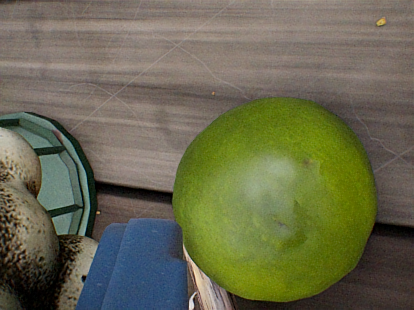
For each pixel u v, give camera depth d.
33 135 0.300
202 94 0.268
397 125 0.234
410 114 0.232
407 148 0.233
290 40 0.249
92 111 0.293
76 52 0.294
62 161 0.294
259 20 0.254
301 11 0.247
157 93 0.277
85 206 0.291
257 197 0.182
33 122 0.300
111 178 0.291
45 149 0.280
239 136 0.191
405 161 0.234
